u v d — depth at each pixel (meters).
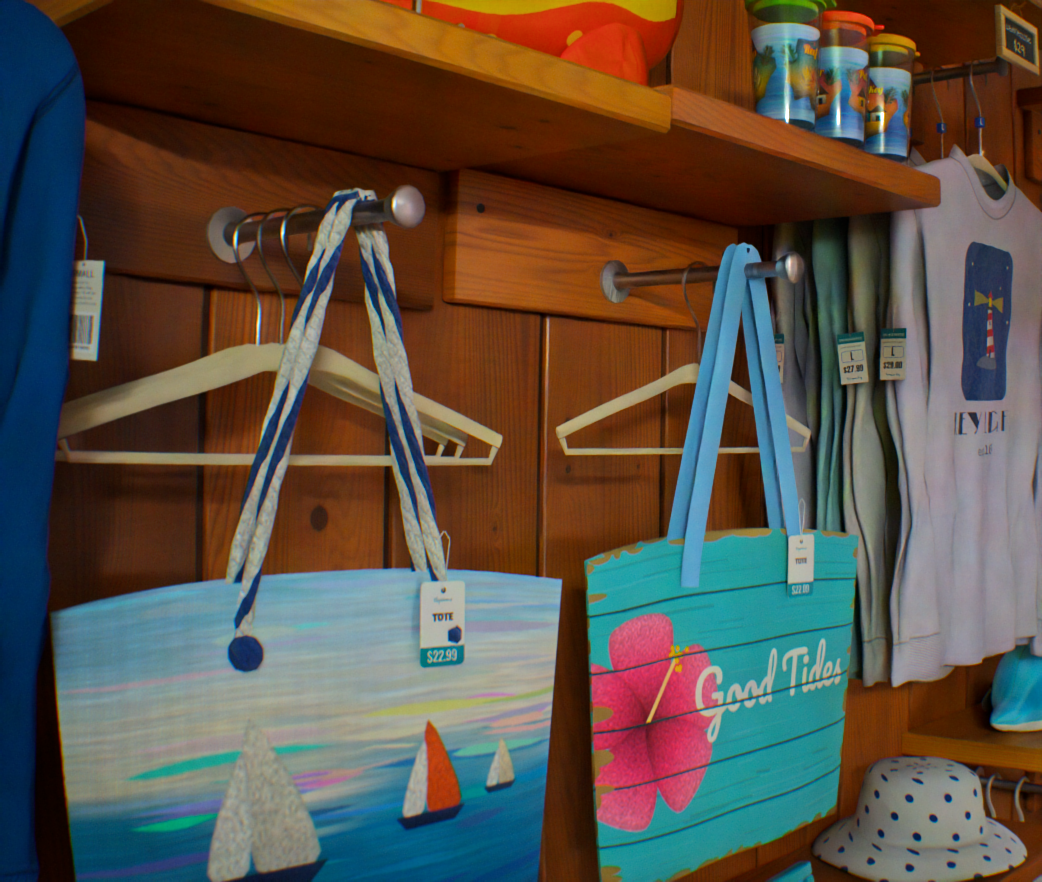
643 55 1.270
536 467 1.348
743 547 1.276
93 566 0.940
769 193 1.408
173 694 0.775
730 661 1.242
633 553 1.154
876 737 1.865
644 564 1.165
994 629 1.701
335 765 0.862
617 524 1.443
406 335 1.221
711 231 1.587
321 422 1.134
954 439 1.631
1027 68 1.747
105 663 0.738
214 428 1.043
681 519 1.242
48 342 0.699
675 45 1.589
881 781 1.618
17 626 0.666
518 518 1.321
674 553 1.203
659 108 1.075
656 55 1.342
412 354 1.225
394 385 0.969
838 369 1.580
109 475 0.959
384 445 1.190
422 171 1.224
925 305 1.580
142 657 0.760
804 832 1.698
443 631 0.949
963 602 1.615
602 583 1.119
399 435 0.970
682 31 1.602
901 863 1.536
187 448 1.020
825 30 1.387
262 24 0.783
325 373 1.016
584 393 1.416
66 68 0.716
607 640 1.115
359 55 0.855
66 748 0.714
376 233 0.947
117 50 0.828
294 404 0.871
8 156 0.684
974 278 1.688
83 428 0.812
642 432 1.490
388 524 1.193
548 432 1.367
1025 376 1.801
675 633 1.190
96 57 0.843
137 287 0.994
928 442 1.562
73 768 0.715
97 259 0.945
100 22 0.767
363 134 1.090
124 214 0.966
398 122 1.047
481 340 1.299
